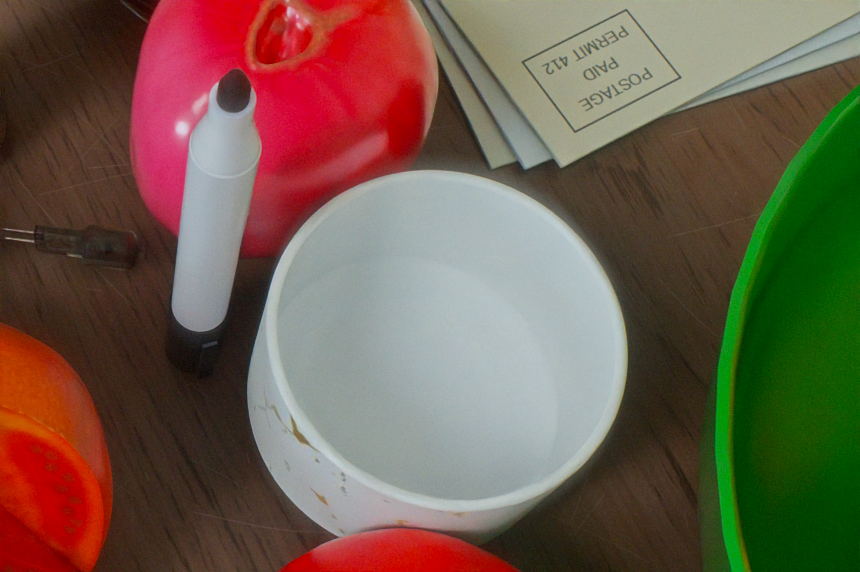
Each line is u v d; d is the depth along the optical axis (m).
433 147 0.421
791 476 0.359
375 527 0.338
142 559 0.376
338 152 0.336
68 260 0.411
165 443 0.389
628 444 0.384
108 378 0.396
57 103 0.431
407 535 0.320
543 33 0.428
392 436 0.382
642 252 0.406
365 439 0.382
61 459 0.311
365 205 0.350
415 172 0.343
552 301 0.358
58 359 0.319
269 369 0.329
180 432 0.390
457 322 0.391
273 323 0.329
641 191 0.413
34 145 0.426
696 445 0.384
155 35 0.353
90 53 0.438
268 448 0.357
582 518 0.377
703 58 0.423
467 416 0.383
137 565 0.376
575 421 0.347
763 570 0.347
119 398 0.394
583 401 0.345
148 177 0.359
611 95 0.419
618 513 0.377
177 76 0.340
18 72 0.436
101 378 0.396
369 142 0.339
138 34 0.440
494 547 0.375
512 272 0.367
